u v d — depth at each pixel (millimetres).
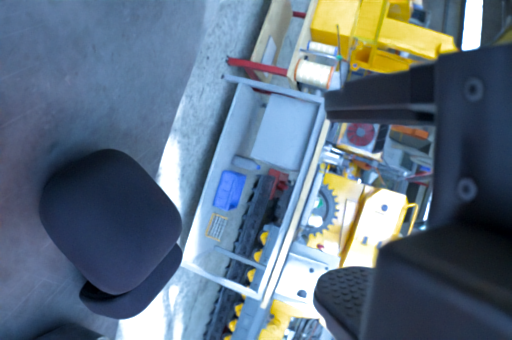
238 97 2167
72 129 135
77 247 112
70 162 140
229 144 2299
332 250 4364
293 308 4435
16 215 114
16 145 106
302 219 2002
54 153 129
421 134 15621
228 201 2303
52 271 144
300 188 1968
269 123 2124
